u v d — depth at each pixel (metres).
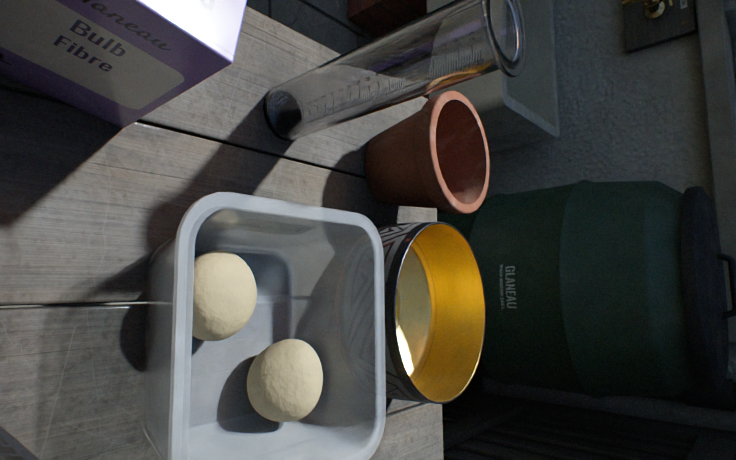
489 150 1.767
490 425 1.438
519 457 1.195
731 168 1.324
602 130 1.602
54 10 0.197
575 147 1.657
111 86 0.252
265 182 0.384
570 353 1.060
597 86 1.623
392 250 0.390
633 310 0.973
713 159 1.353
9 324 0.250
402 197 0.459
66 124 0.278
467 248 0.464
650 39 1.498
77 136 0.282
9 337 0.249
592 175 1.612
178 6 0.198
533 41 1.703
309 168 0.422
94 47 0.219
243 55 0.378
